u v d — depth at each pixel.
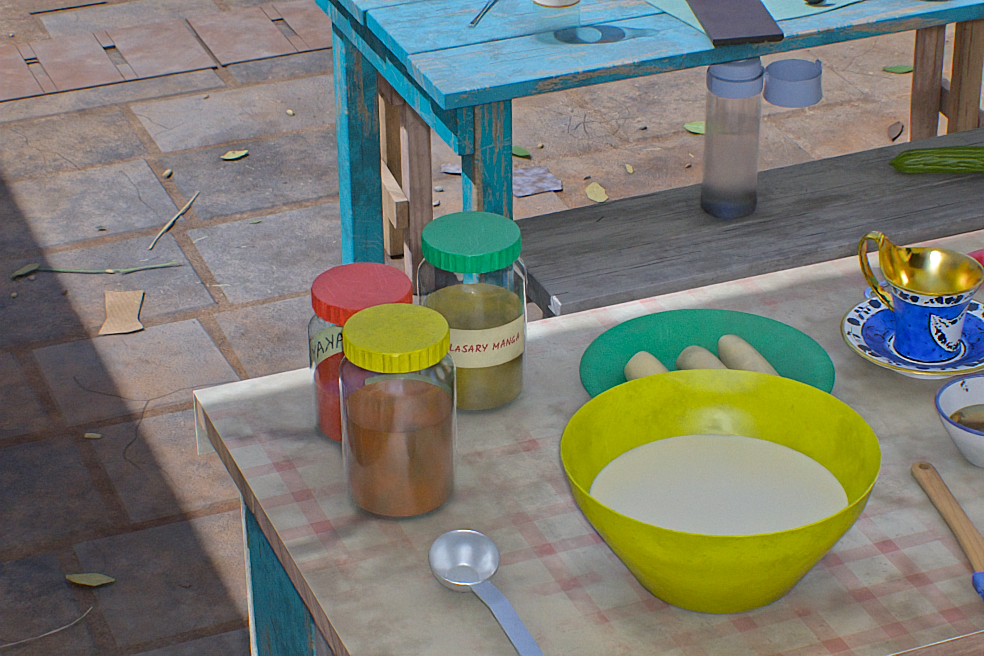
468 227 1.941
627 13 3.128
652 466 1.794
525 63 2.994
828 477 1.779
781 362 2.014
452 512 1.846
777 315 2.105
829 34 3.085
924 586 1.757
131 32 4.987
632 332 2.039
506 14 3.129
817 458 1.796
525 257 3.188
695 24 3.090
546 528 1.826
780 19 3.101
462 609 1.739
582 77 2.979
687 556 1.653
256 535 1.992
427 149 3.901
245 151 4.487
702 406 1.830
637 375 1.969
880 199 3.323
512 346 1.948
